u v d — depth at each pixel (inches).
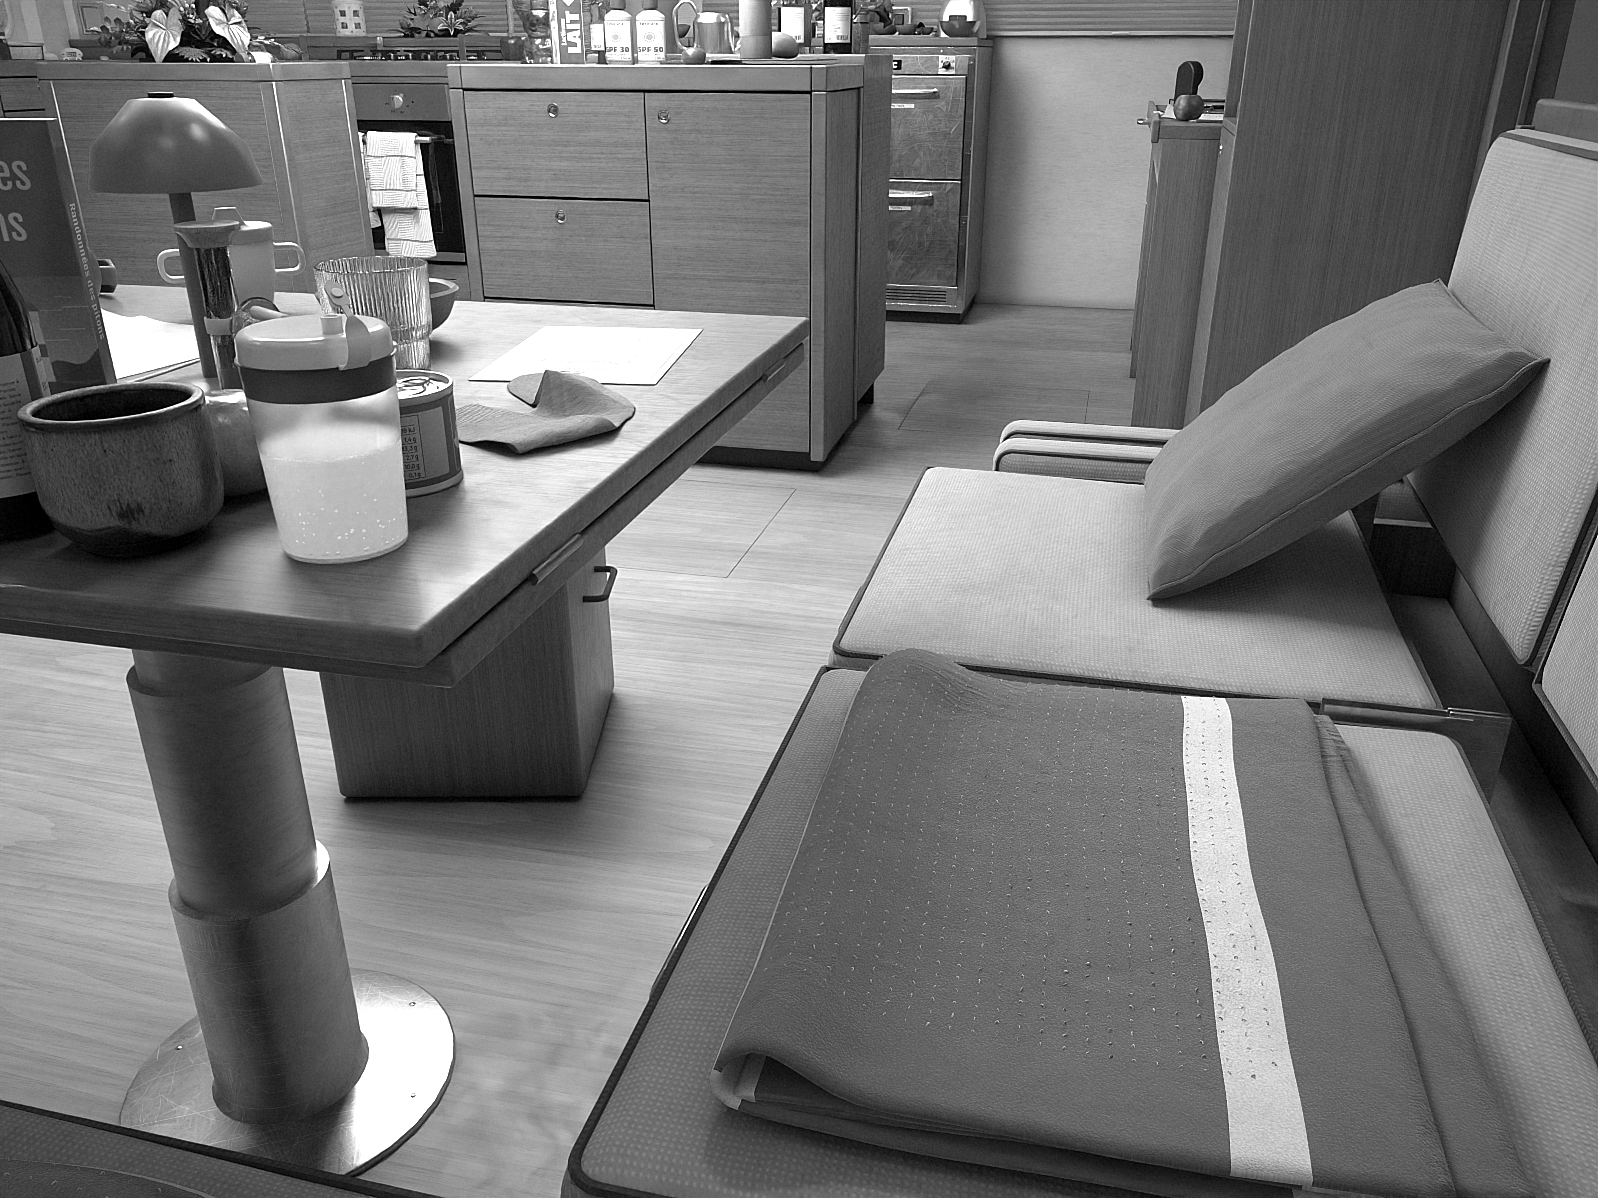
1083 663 44.65
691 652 85.47
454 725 66.27
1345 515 58.99
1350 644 45.77
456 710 65.90
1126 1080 24.62
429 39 189.47
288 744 43.63
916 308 188.20
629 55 119.72
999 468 68.20
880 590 50.57
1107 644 45.87
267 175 130.26
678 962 30.26
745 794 69.09
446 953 56.88
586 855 63.83
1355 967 27.67
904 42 173.79
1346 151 96.58
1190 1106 24.00
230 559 24.76
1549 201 45.68
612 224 115.11
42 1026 52.60
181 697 40.32
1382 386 45.16
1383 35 92.98
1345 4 92.78
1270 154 97.91
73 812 67.42
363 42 185.93
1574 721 35.42
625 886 61.46
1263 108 96.76
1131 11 182.86
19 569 24.28
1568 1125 25.35
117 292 52.36
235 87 127.25
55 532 26.15
